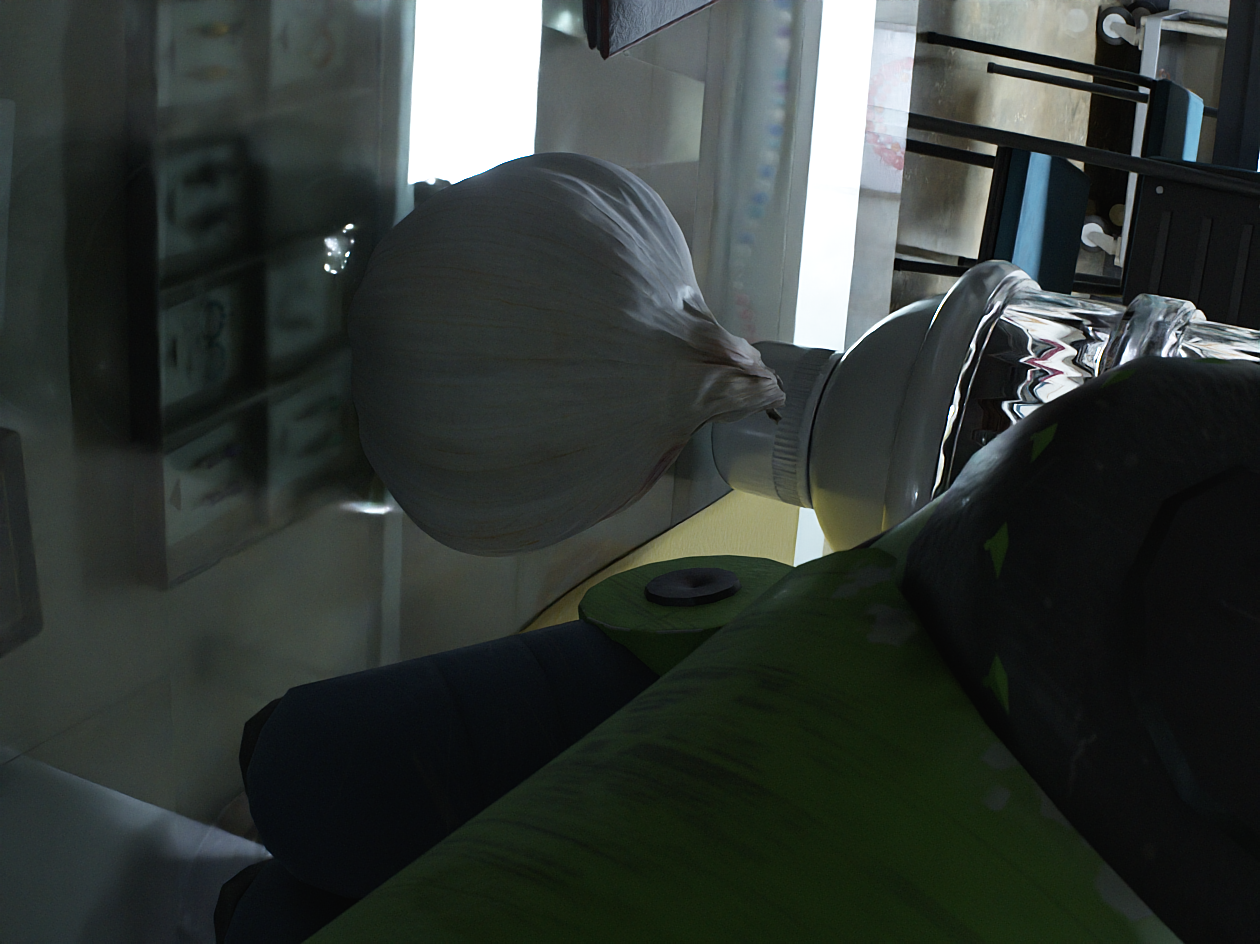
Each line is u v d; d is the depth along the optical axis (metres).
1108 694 0.052
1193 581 0.054
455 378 0.222
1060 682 0.051
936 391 0.316
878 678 0.052
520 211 0.223
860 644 0.053
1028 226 2.538
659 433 0.231
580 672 0.114
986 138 2.457
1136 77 3.383
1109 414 0.055
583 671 0.114
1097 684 0.052
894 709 0.050
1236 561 0.055
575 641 0.116
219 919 0.123
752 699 0.052
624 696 0.114
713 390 0.233
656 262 0.230
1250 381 0.058
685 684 0.055
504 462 0.224
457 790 0.109
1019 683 0.051
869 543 0.070
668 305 0.230
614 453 0.228
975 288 0.327
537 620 0.308
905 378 0.326
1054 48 4.392
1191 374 0.057
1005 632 0.052
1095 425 0.055
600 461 0.228
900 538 0.062
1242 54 2.601
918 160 3.598
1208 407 0.057
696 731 0.051
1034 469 0.054
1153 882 0.050
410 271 0.223
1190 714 0.052
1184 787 0.051
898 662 0.052
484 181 0.227
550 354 0.221
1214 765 0.052
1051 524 0.053
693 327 0.232
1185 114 3.503
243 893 0.123
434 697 0.111
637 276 0.226
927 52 3.524
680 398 0.230
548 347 0.221
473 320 0.219
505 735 0.111
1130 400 0.056
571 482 0.230
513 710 0.111
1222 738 0.052
